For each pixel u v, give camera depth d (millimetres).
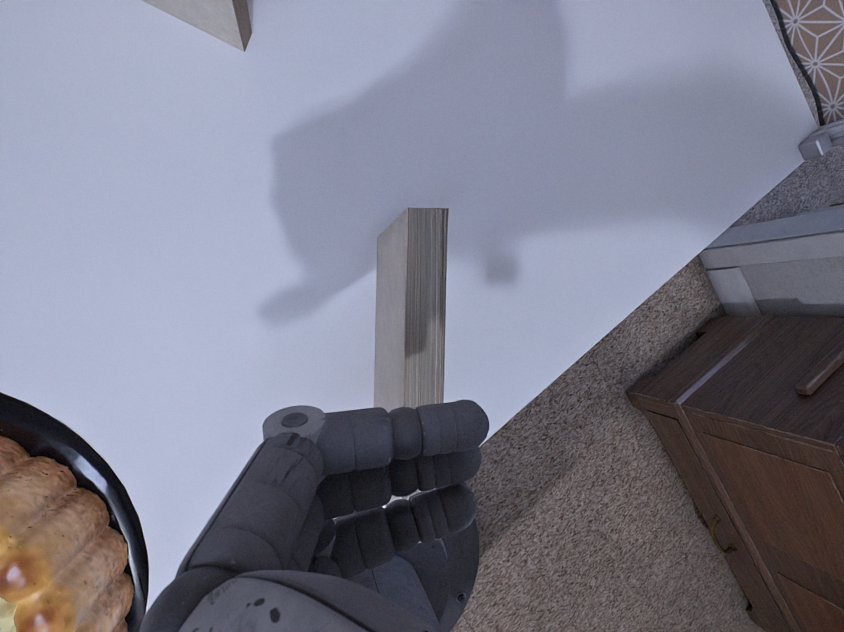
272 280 304
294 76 307
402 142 331
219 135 293
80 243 271
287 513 92
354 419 121
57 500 253
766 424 894
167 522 287
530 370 367
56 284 268
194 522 292
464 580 1083
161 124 283
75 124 269
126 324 279
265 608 62
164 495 287
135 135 279
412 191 334
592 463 1247
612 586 1274
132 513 281
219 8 253
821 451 809
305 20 309
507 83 356
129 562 281
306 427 116
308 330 312
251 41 298
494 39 352
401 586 823
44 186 265
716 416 995
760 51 439
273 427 116
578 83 377
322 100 313
